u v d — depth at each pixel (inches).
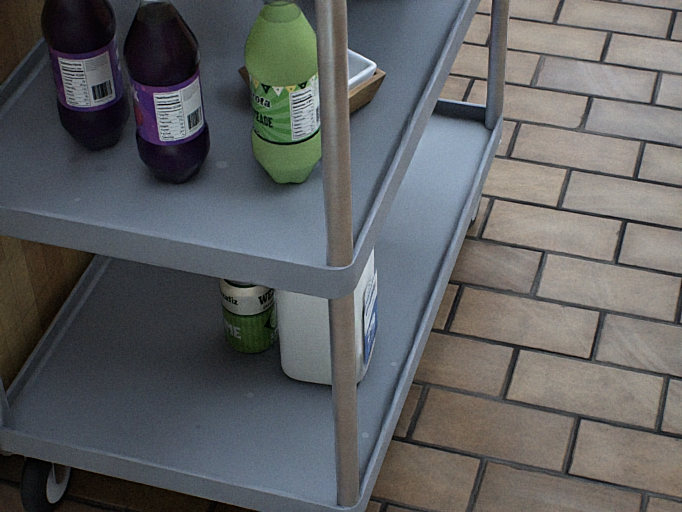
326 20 42.34
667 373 72.88
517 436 69.93
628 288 77.76
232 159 55.40
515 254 80.12
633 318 75.98
